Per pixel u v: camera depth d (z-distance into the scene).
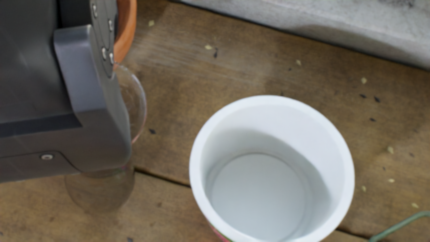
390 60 0.563
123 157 0.315
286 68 0.549
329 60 0.553
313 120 0.469
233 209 0.501
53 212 0.498
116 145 0.301
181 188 0.509
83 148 0.300
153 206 0.503
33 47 0.247
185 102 0.535
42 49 0.250
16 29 0.235
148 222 0.498
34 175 0.328
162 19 0.562
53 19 0.255
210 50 0.553
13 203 0.500
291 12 0.544
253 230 0.496
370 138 0.529
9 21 0.229
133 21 0.459
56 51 0.252
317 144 0.482
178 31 0.558
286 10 0.543
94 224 0.496
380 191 0.514
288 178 0.512
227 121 0.473
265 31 0.561
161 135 0.524
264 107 0.475
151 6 0.566
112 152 0.308
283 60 0.552
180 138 0.523
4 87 0.252
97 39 0.265
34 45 0.247
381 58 0.564
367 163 0.522
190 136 0.524
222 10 0.568
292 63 0.551
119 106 0.294
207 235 0.496
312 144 0.487
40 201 0.501
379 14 0.537
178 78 0.542
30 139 0.285
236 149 0.519
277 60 0.552
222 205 0.502
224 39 0.557
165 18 0.562
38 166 0.315
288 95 0.540
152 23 0.558
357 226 0.503
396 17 0.536
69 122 0.280
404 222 0.480
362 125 0.533
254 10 0.555
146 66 0.545
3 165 0.309
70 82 0.259
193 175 0.450
